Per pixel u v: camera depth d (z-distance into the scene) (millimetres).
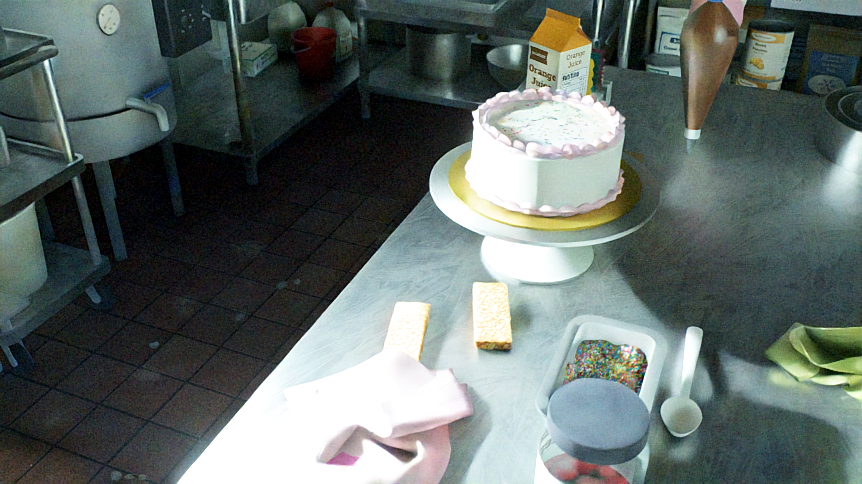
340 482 806
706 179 1336
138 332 2423
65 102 2389
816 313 1040
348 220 2956
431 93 3423
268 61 3768
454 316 1033
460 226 1212
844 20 3314
